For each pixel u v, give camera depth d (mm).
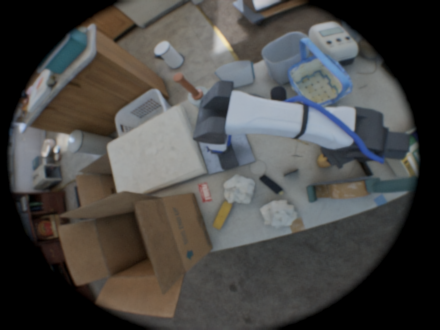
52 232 2065
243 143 685
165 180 771
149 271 569
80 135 1644
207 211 715
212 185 722
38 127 1493
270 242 1284
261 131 271
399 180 341
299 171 607
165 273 401
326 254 1128
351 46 485
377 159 229
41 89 1112
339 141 234
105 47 1152
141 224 406
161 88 1748
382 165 508
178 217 579
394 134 253
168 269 420
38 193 2026
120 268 649
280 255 1238
